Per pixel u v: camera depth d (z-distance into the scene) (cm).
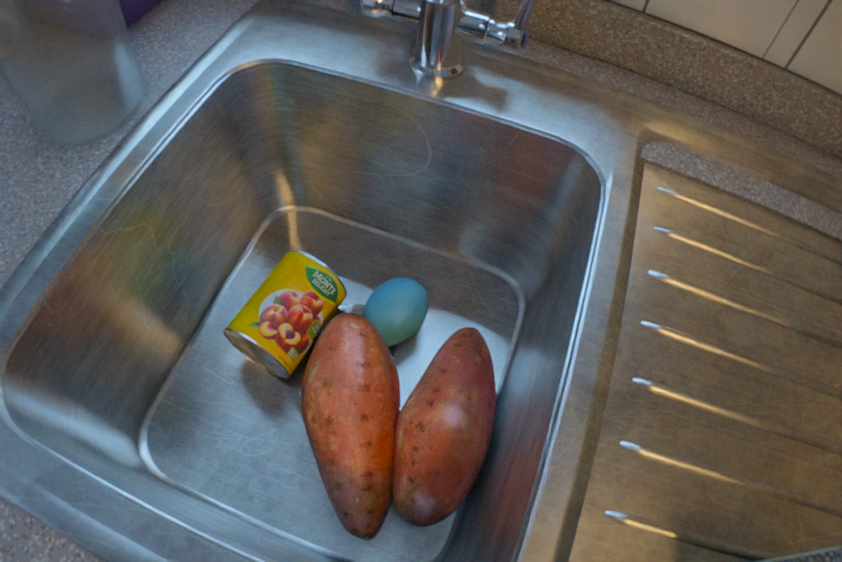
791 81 42.8
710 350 34.6
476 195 51.9
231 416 49.5
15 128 40.5
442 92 44.9
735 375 33.8
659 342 34.8
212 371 51.6
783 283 38.2
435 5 39.6
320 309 49.7
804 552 26.4
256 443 48.4
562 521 27.9
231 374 51.6
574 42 49.2
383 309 50.2
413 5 41.6
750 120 47.8
